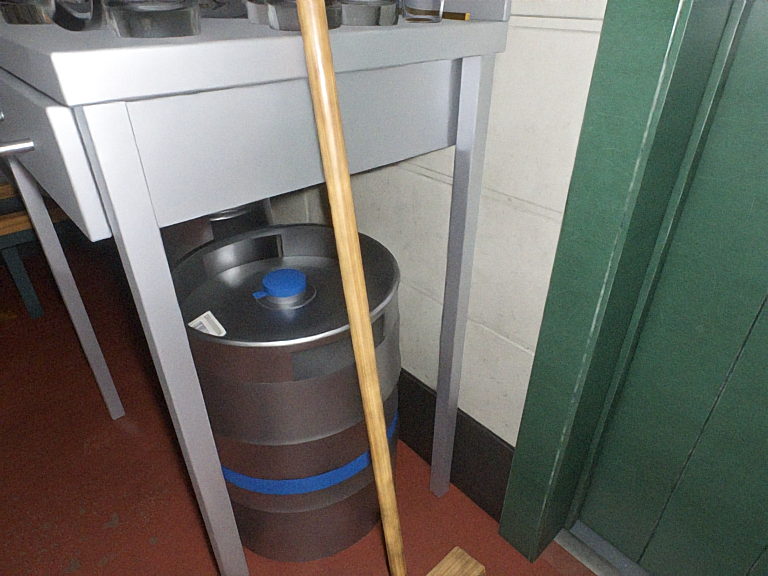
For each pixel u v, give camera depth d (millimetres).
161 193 442
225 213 950
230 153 471
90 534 980
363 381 556
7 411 1260
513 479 883
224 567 649
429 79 609
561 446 768
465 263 757
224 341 661
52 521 1003
